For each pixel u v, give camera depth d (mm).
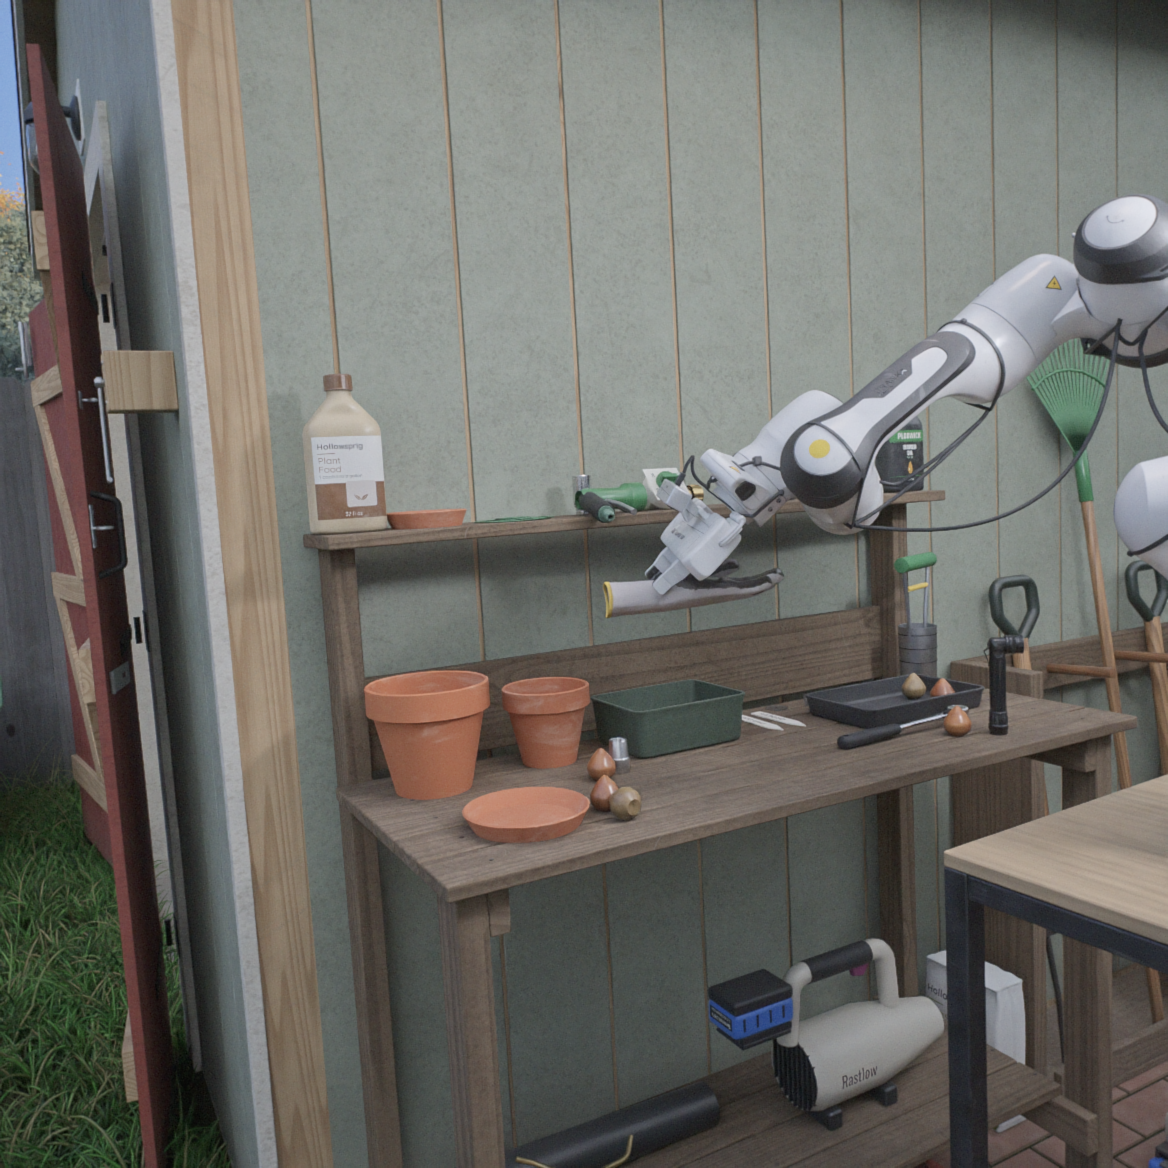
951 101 2060
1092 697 2389
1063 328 1186
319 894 1558
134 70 1674
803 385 1930
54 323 1709
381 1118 1543
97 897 3188
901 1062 1699
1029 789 1993
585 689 1508
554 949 1756
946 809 2185
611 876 1801
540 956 1744
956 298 2102
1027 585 2171
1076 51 2222
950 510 2133
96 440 1915
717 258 1822
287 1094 1554
